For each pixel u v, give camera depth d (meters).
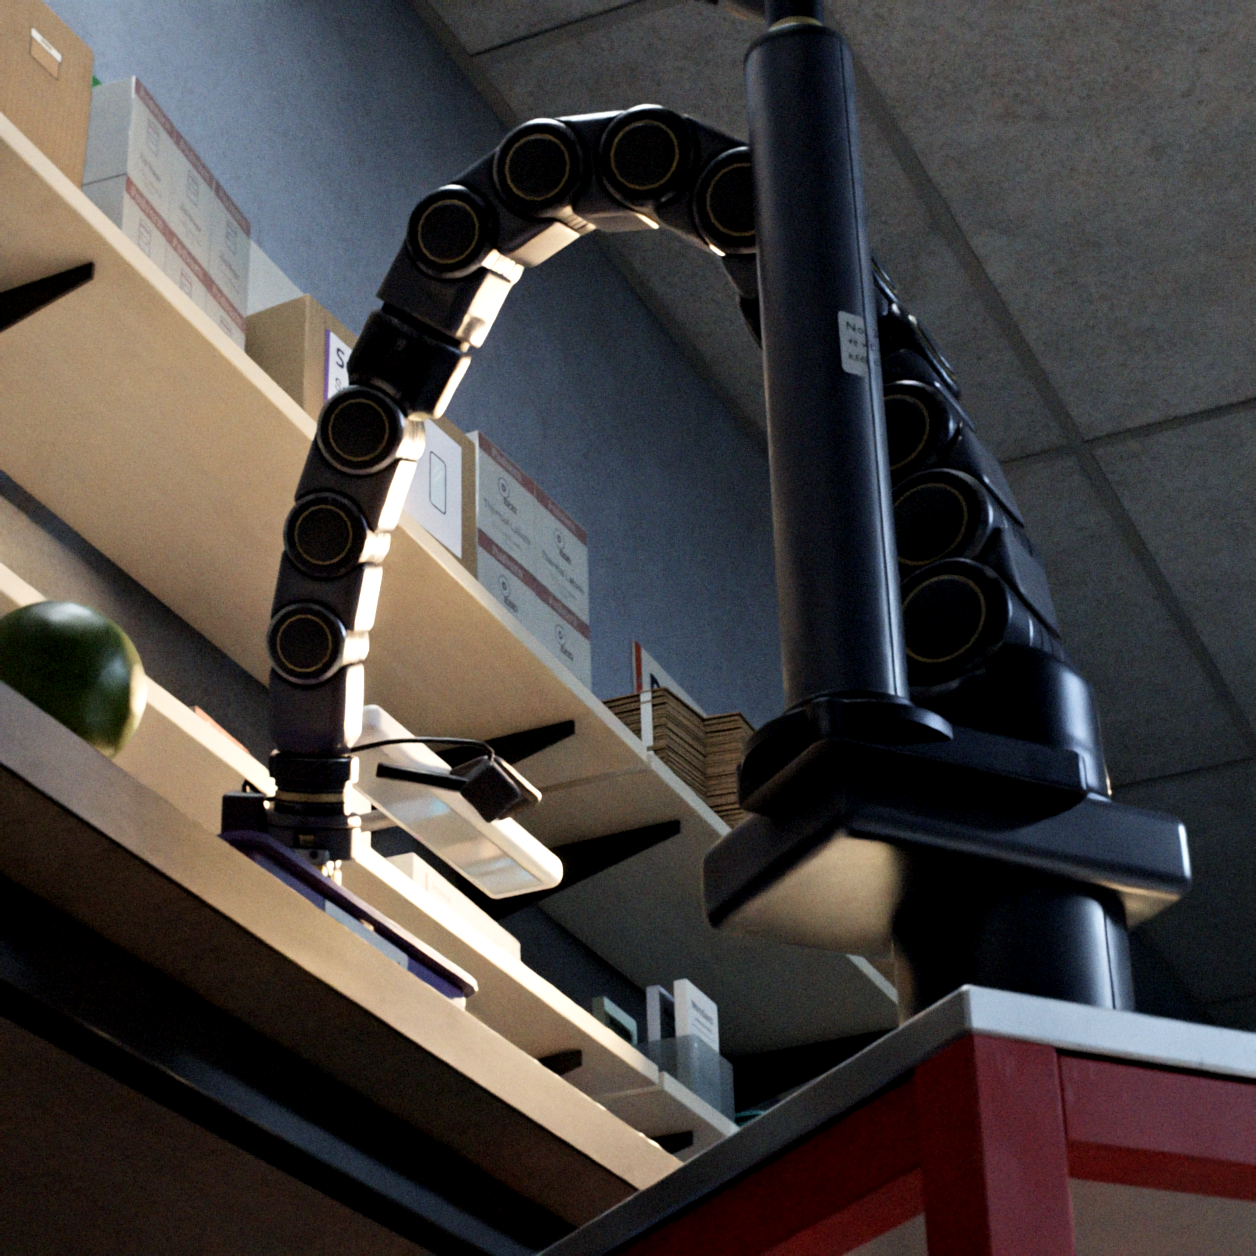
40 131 2.035
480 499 2.707
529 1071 1.356
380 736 1.840
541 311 3.645
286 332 2.426
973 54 3.591
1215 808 5.582
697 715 3.098
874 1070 0.923
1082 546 4.677
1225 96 3.676
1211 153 3.780
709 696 3.904
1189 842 5.718
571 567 2.857
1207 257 3.986
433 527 2.530
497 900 3.007
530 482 2.818
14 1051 1.254
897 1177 0.902
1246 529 4.645
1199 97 3.677
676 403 4.059
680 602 3.882
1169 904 1.204
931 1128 0.885
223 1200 1.447
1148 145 3.762
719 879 1.205
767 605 4.235
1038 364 4.199
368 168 3.237
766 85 1.315
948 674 1.232
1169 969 6.297
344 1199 1.312
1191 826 5.651
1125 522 4.603
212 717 2.619
